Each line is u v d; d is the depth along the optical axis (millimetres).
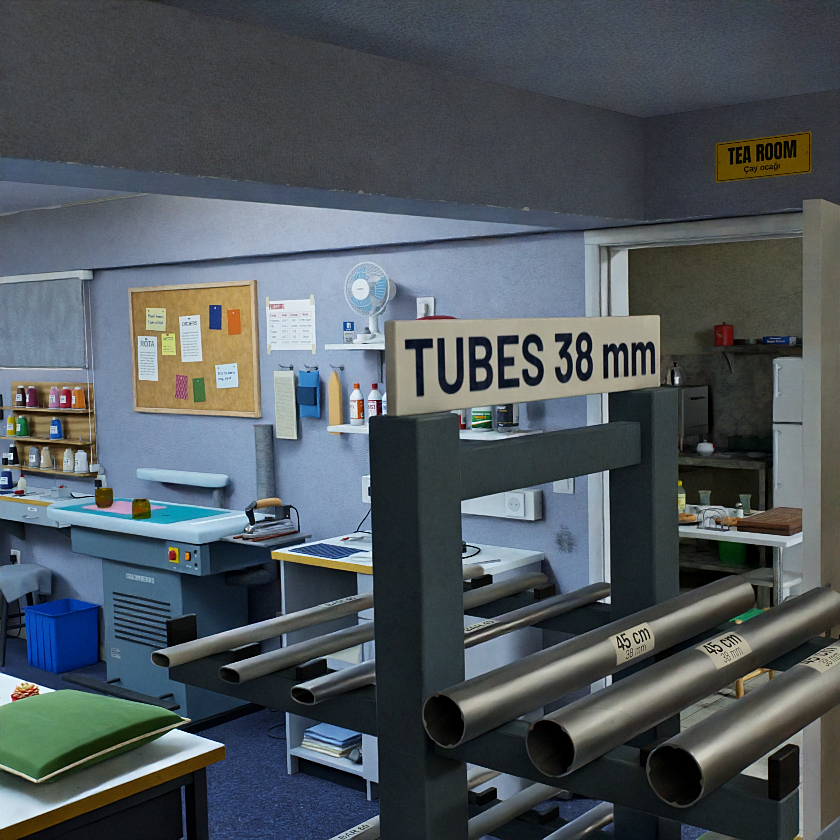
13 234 6193
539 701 857
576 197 3492
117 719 2507
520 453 963
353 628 1070
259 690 991
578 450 1030
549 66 2982
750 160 3554
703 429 7569
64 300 5976
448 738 813
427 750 863
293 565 4439
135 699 4894
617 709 778
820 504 2594
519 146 3264
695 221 3759
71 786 2368
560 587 4219
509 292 4265
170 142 2356
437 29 2581
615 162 3654
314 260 4891
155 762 2487
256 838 3915
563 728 736
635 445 1105
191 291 5396
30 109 2119
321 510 4977
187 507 5247
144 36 2301
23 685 2805
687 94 3402
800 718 788
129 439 5810
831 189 3406
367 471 4788
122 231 5587
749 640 932
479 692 811
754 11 2498
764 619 975
